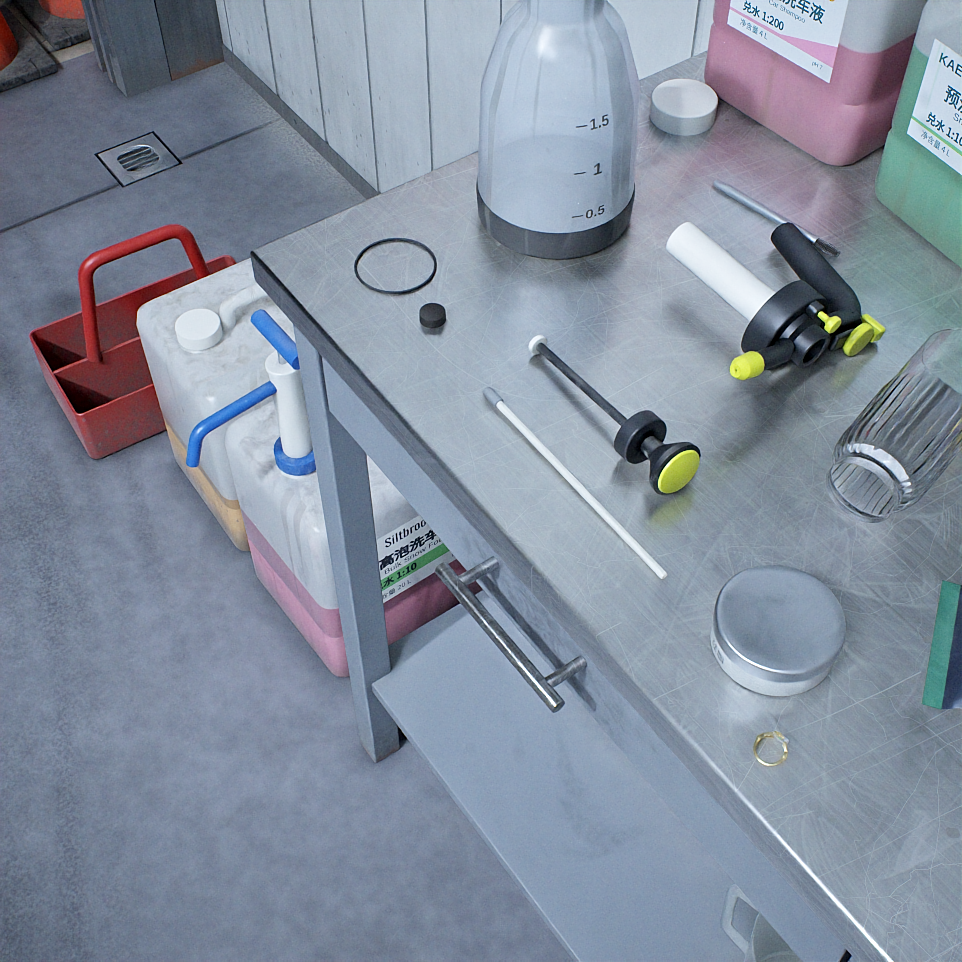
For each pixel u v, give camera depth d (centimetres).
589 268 107.7
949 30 97.7
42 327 211.3
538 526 90.8
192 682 181.9
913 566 88.4
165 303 181.9
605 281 106.7
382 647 154.3
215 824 168.5
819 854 75.6
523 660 94.8
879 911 73.4
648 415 92.4
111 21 256.8
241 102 268.6
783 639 81.2
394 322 103.8
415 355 101.5
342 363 102.4
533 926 159.8
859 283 106.3
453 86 200.3
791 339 96.0
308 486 160.9
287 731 176.9
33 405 215.3
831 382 99.3
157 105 268.2
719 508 91.7
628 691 84.7
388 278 107.1
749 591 83.5
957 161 102.2
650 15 153.1
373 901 161.9
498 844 145.5
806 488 92.8
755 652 80.6
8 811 169.9
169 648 185.4
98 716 178.6
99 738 176.5
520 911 161.0
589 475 93.7
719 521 91.0
